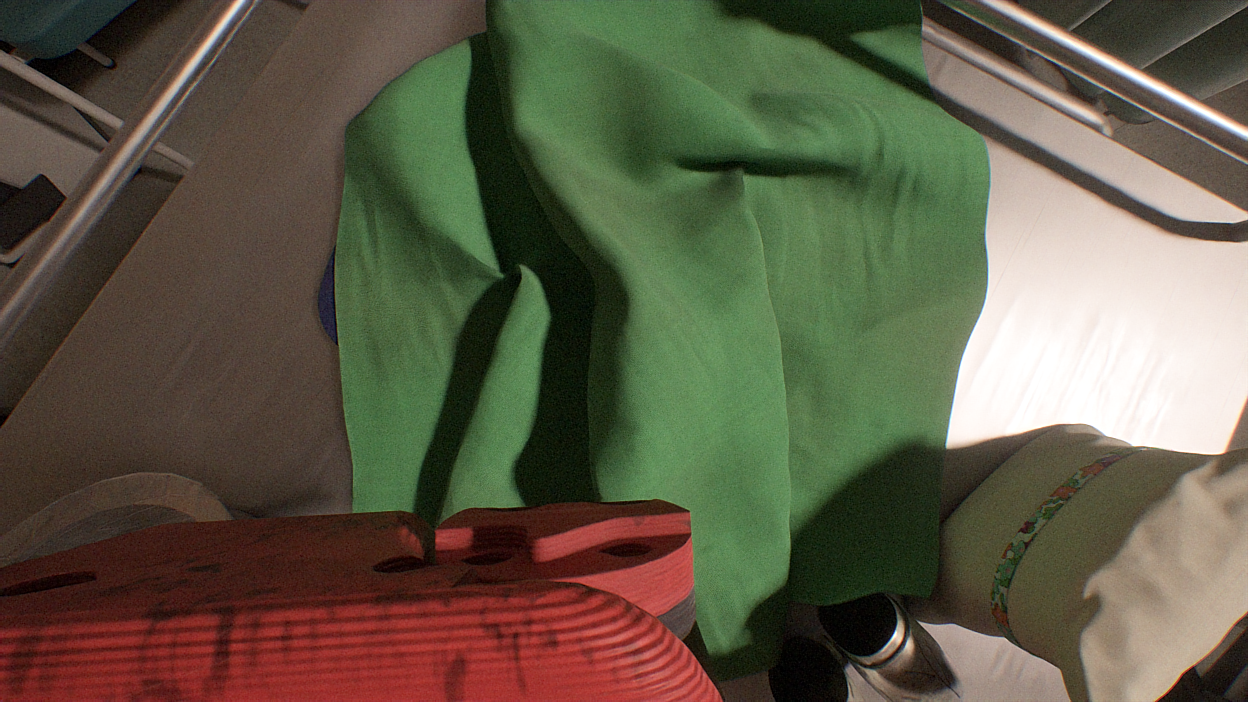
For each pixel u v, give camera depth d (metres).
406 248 0.199
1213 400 0.212
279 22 1.190
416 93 0.201
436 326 0.203
